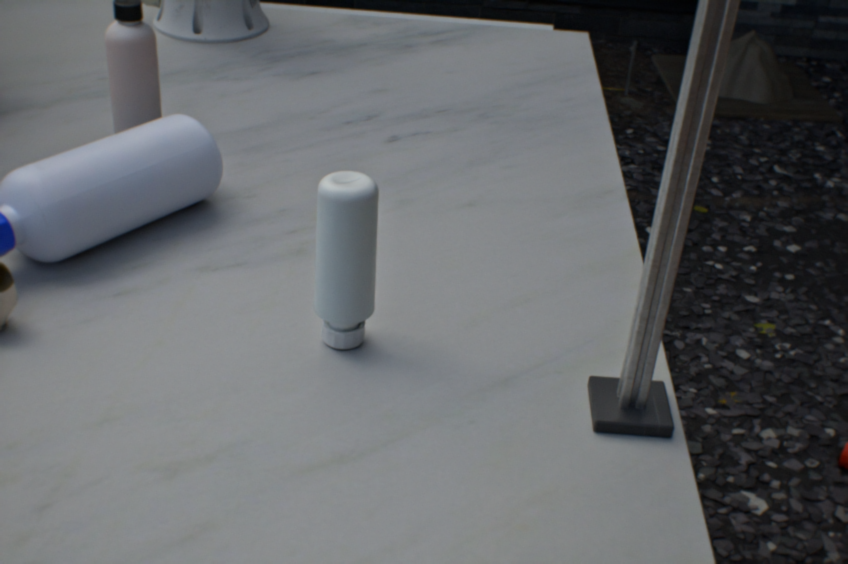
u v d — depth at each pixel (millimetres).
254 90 1347
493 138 1272
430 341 912
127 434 788
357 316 867
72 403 813
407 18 1629
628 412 829
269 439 793
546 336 930
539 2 4229
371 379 863
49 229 928
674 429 834
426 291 979
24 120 1229
